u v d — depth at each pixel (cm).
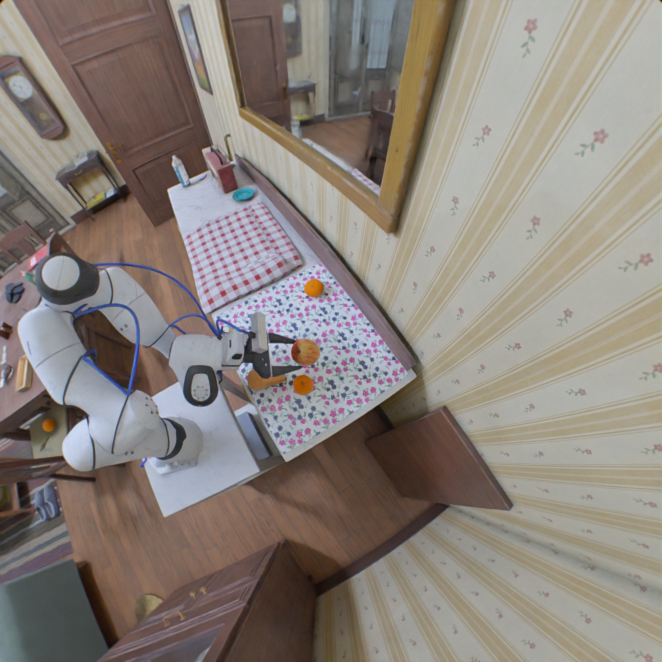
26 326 29.1
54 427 100.6
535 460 47.0
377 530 129.7
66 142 172.8
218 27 62.3
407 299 68.4
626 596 25.1
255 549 122.5
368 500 138.0
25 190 176.5
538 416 42.0
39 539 103.8
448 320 56.9
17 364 88.9
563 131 17.7
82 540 110.3
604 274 21.7
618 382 24.3
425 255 52.6
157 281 203.5
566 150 18.7
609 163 15.6
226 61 75.2
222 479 66.9
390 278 70.6
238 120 104.2
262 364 62.9
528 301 34.6
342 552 123.7
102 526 117.1
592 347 26.8
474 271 42.5
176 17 91.5
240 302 89.8
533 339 36.8
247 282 89.9
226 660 33.9
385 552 113.6
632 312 20.0
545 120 18.6
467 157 30.6
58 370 32.1
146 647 43.7
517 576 50.4
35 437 98.3
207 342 55.9
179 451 60.0
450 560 77.9
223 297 88.0
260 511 133.3
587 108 14.5
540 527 52.7
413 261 57.5
